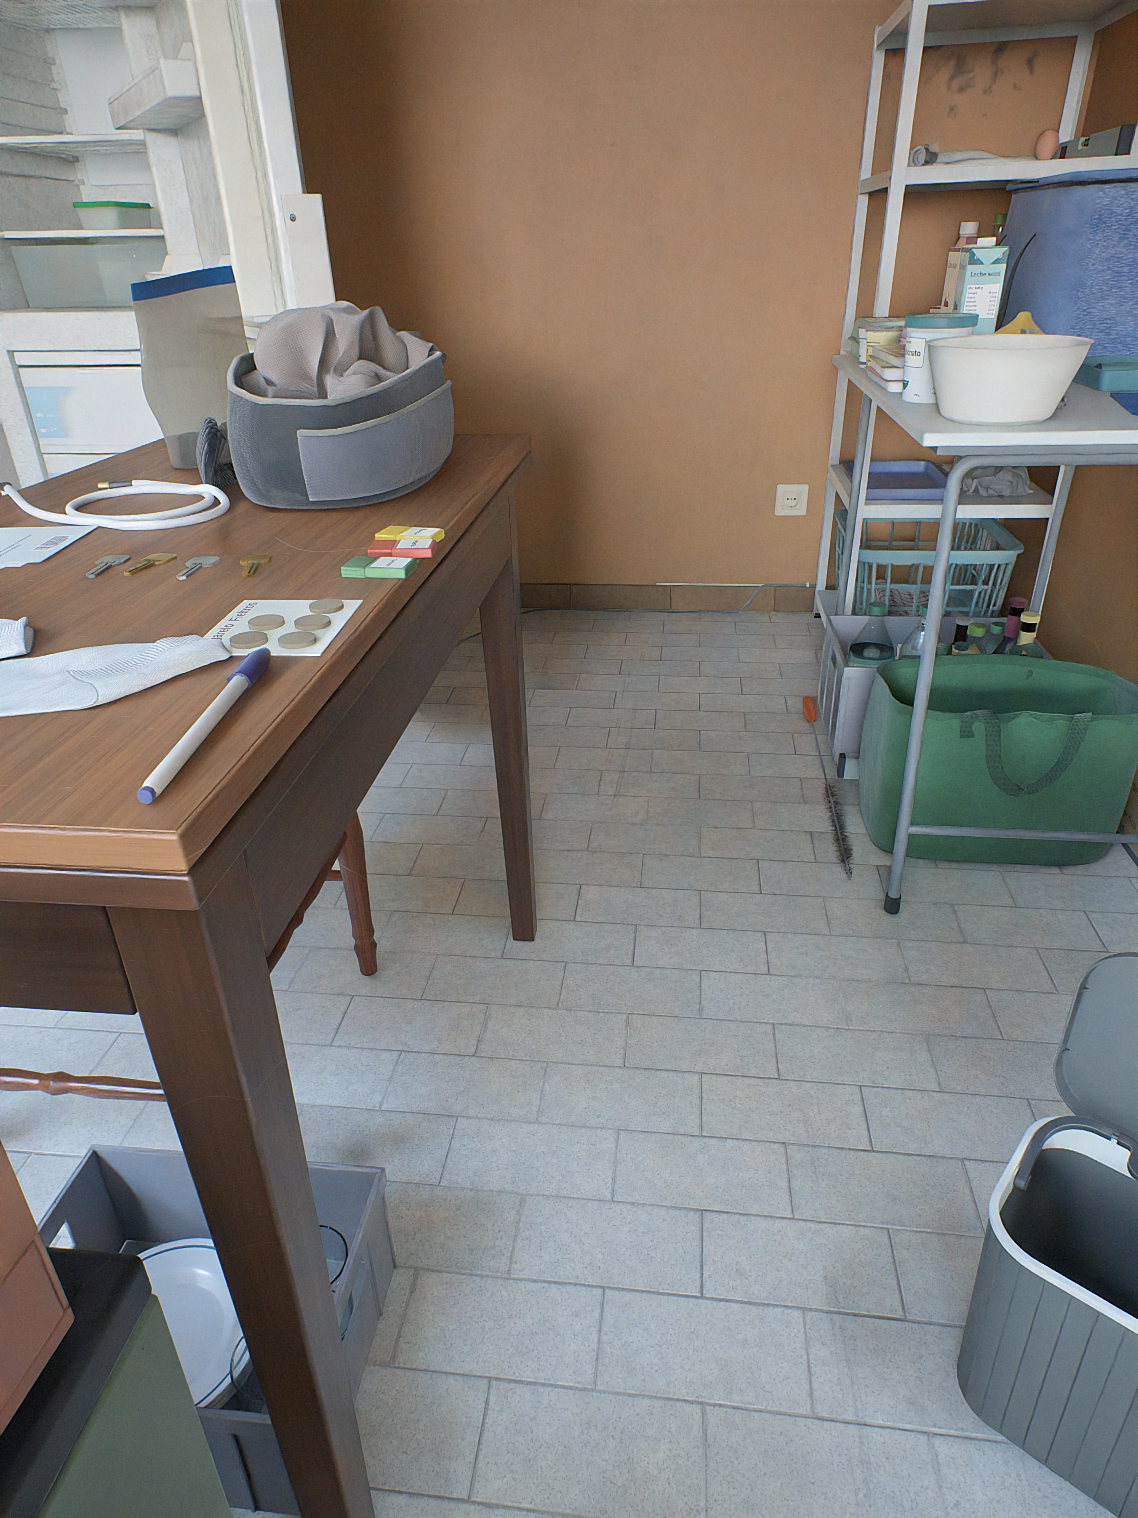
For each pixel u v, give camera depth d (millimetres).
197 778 424
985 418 1186
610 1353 939
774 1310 972
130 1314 363
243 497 913
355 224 2460
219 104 1421
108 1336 349
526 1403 902
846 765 1901
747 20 2174
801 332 2450
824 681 2130
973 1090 1213
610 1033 1314
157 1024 478
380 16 2254
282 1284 568
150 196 2380
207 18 1377
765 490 2642
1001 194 2267
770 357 2485
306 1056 1293
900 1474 845
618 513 2720
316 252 1509
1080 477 2111
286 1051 1302
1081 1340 755
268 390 873
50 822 394
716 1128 1170
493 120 2320
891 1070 1245
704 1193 1091
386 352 925
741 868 1652
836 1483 840
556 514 2743
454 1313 978
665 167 2321
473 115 2320
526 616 2811
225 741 456
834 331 2440
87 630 597
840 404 2486
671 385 2545
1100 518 2001
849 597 2259
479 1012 1357
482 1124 1185
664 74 2237
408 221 2442
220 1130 510
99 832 388
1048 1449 826
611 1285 999
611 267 2434
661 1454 862
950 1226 1049
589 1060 1272
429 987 1406
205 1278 979
